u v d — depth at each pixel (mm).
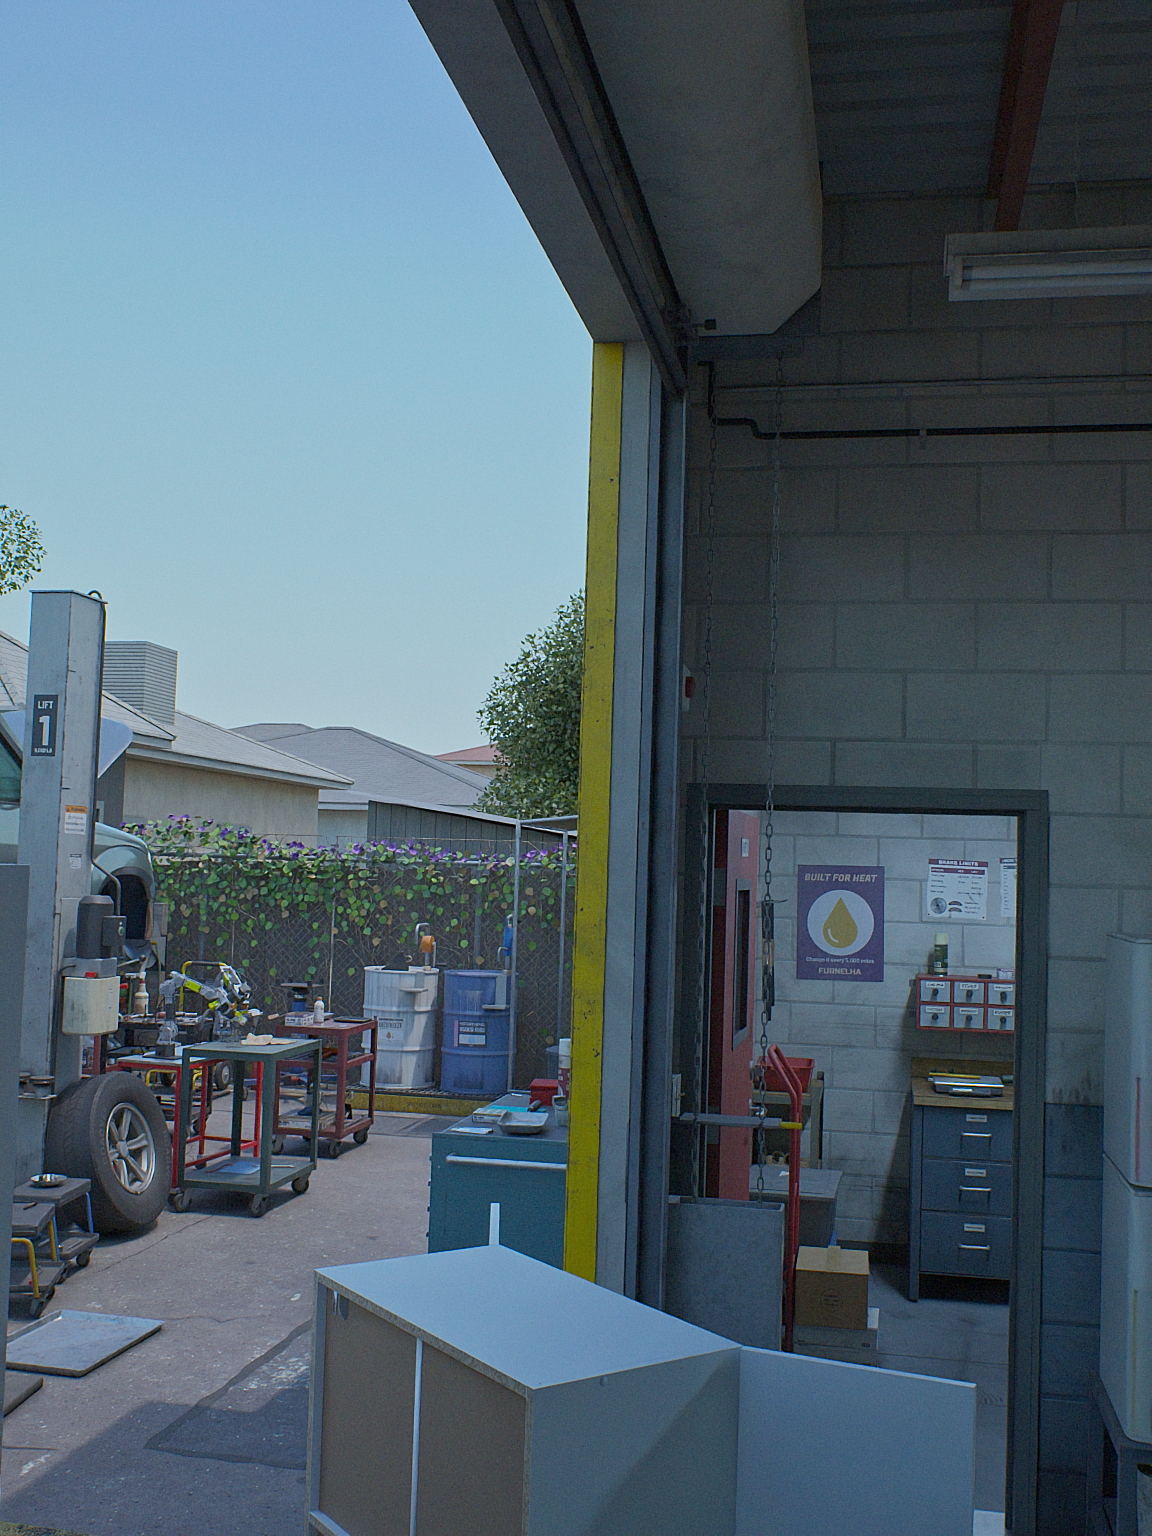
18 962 1685
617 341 3847
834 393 4490
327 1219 7714
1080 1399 4161
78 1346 5572
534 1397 1771
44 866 7201
